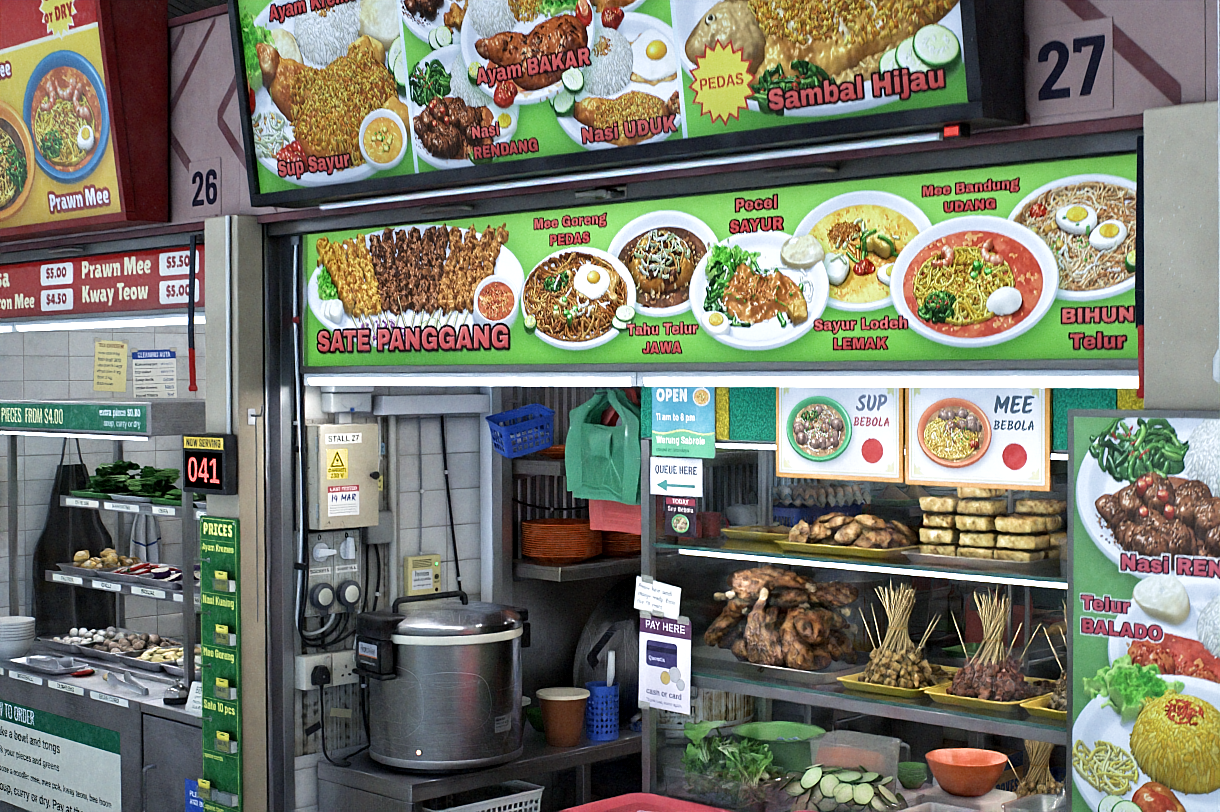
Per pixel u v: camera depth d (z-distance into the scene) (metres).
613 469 4.190
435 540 4.844
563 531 4.871
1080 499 2.728
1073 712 2.741
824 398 3.697
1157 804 2.642
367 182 3.865
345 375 4.329
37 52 4.809
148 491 5.899
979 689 3.545
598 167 3.451
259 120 4.134
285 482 4.481
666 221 3.571
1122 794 2.683
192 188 4.619
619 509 4.250
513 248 3.893
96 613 7.178
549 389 5.146
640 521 4.209
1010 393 3.382
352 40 3.850
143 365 7.389
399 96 3.768
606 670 4.964
